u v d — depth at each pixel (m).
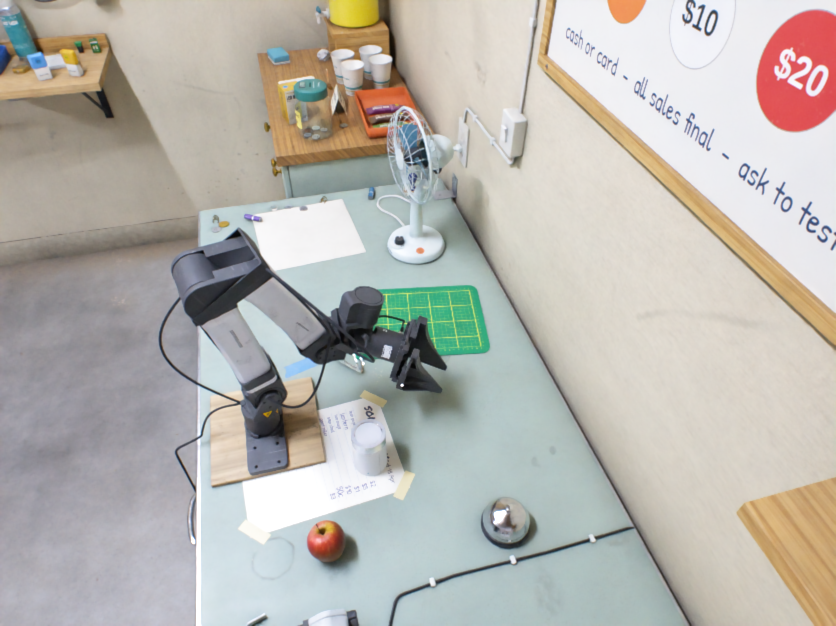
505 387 1.175
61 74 1.920
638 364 0.892
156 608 1.572
